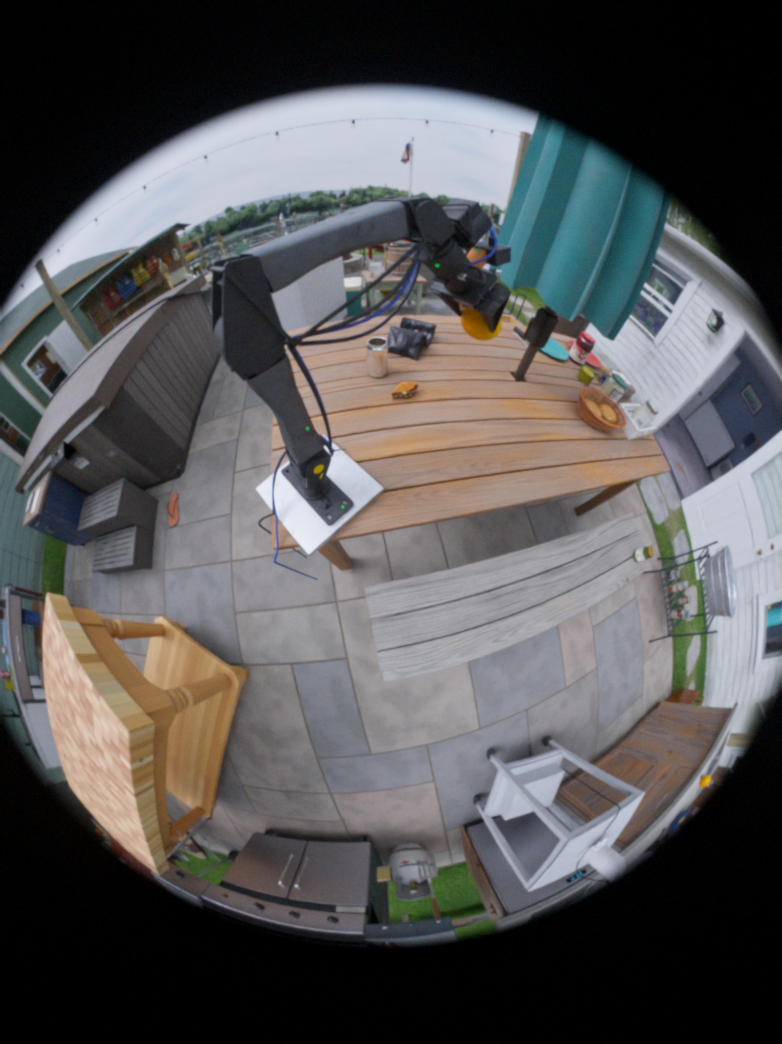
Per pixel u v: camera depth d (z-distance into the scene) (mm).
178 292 963
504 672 1042
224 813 564
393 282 1712
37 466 499
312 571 1230
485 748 877
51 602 271
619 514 1360
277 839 458
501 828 474
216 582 1189
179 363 1256
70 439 604
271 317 164
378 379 701
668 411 1364
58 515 708
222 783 698
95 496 965
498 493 569
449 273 234
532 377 747
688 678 733
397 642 725
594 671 985
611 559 808
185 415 1420
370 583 1215
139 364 832
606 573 787
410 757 877
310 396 681
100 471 967
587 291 250
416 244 164
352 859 372
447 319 876
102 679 268
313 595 1188
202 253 3634
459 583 791
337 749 892
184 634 899
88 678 224
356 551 1270
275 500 538
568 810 378
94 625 434
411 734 933
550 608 750
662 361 1179
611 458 632
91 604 1030
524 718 929
